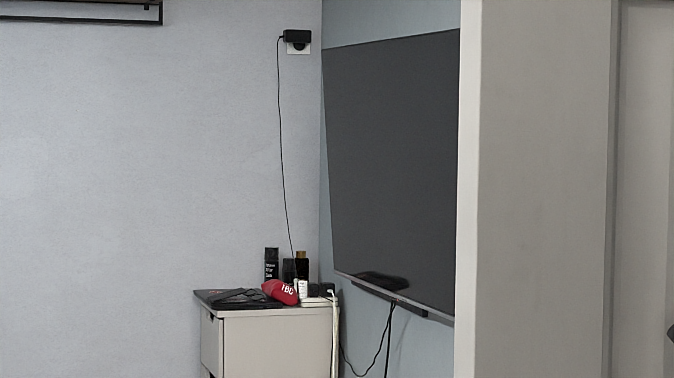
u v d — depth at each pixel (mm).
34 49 4138
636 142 932
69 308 4224
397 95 3227
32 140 4154
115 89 4222
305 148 4427
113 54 4213
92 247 4234
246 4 4333
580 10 901
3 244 4149
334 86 3719
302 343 4099
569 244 910
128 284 4277
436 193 3030
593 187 913
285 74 4389
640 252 937
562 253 909
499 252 894
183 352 4347
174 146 4292
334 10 4255
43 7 4138
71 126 4188
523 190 897
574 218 910
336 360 4136
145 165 4268
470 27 897
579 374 919
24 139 4147
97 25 4192
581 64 904
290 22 4382
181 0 4268
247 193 4377
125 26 4219
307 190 4439
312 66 4415
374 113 3404
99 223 4235
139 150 4259
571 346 916
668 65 929
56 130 4175
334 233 3837
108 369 4275
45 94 4157
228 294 4056
